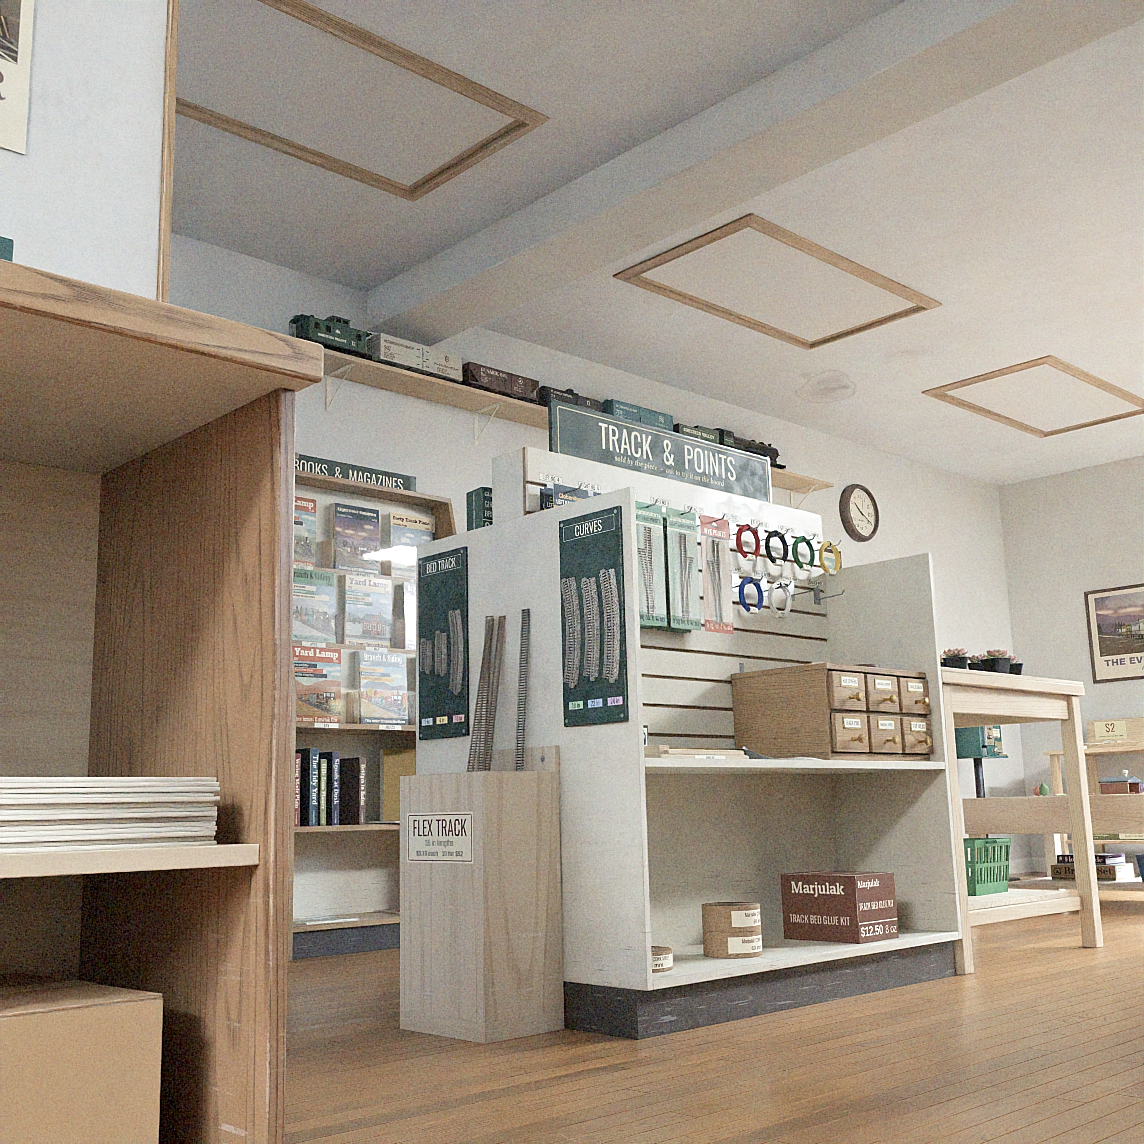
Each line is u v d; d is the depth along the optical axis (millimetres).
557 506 3005
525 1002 2727
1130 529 8186
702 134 3988
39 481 1414
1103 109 4054
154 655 1310
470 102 3918
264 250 4911
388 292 5203
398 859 4972
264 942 1094
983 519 8683
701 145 3986
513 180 4415
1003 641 8615
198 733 1222
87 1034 1036
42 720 1376
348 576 4839
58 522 1421
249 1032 1096
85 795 1034
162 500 1336
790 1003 2988
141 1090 1060
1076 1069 2245
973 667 4154
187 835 1081
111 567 1412
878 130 3820
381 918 4525
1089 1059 2327
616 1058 2447
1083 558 8393
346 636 4791
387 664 4780
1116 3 3237
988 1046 2474
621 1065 2379
